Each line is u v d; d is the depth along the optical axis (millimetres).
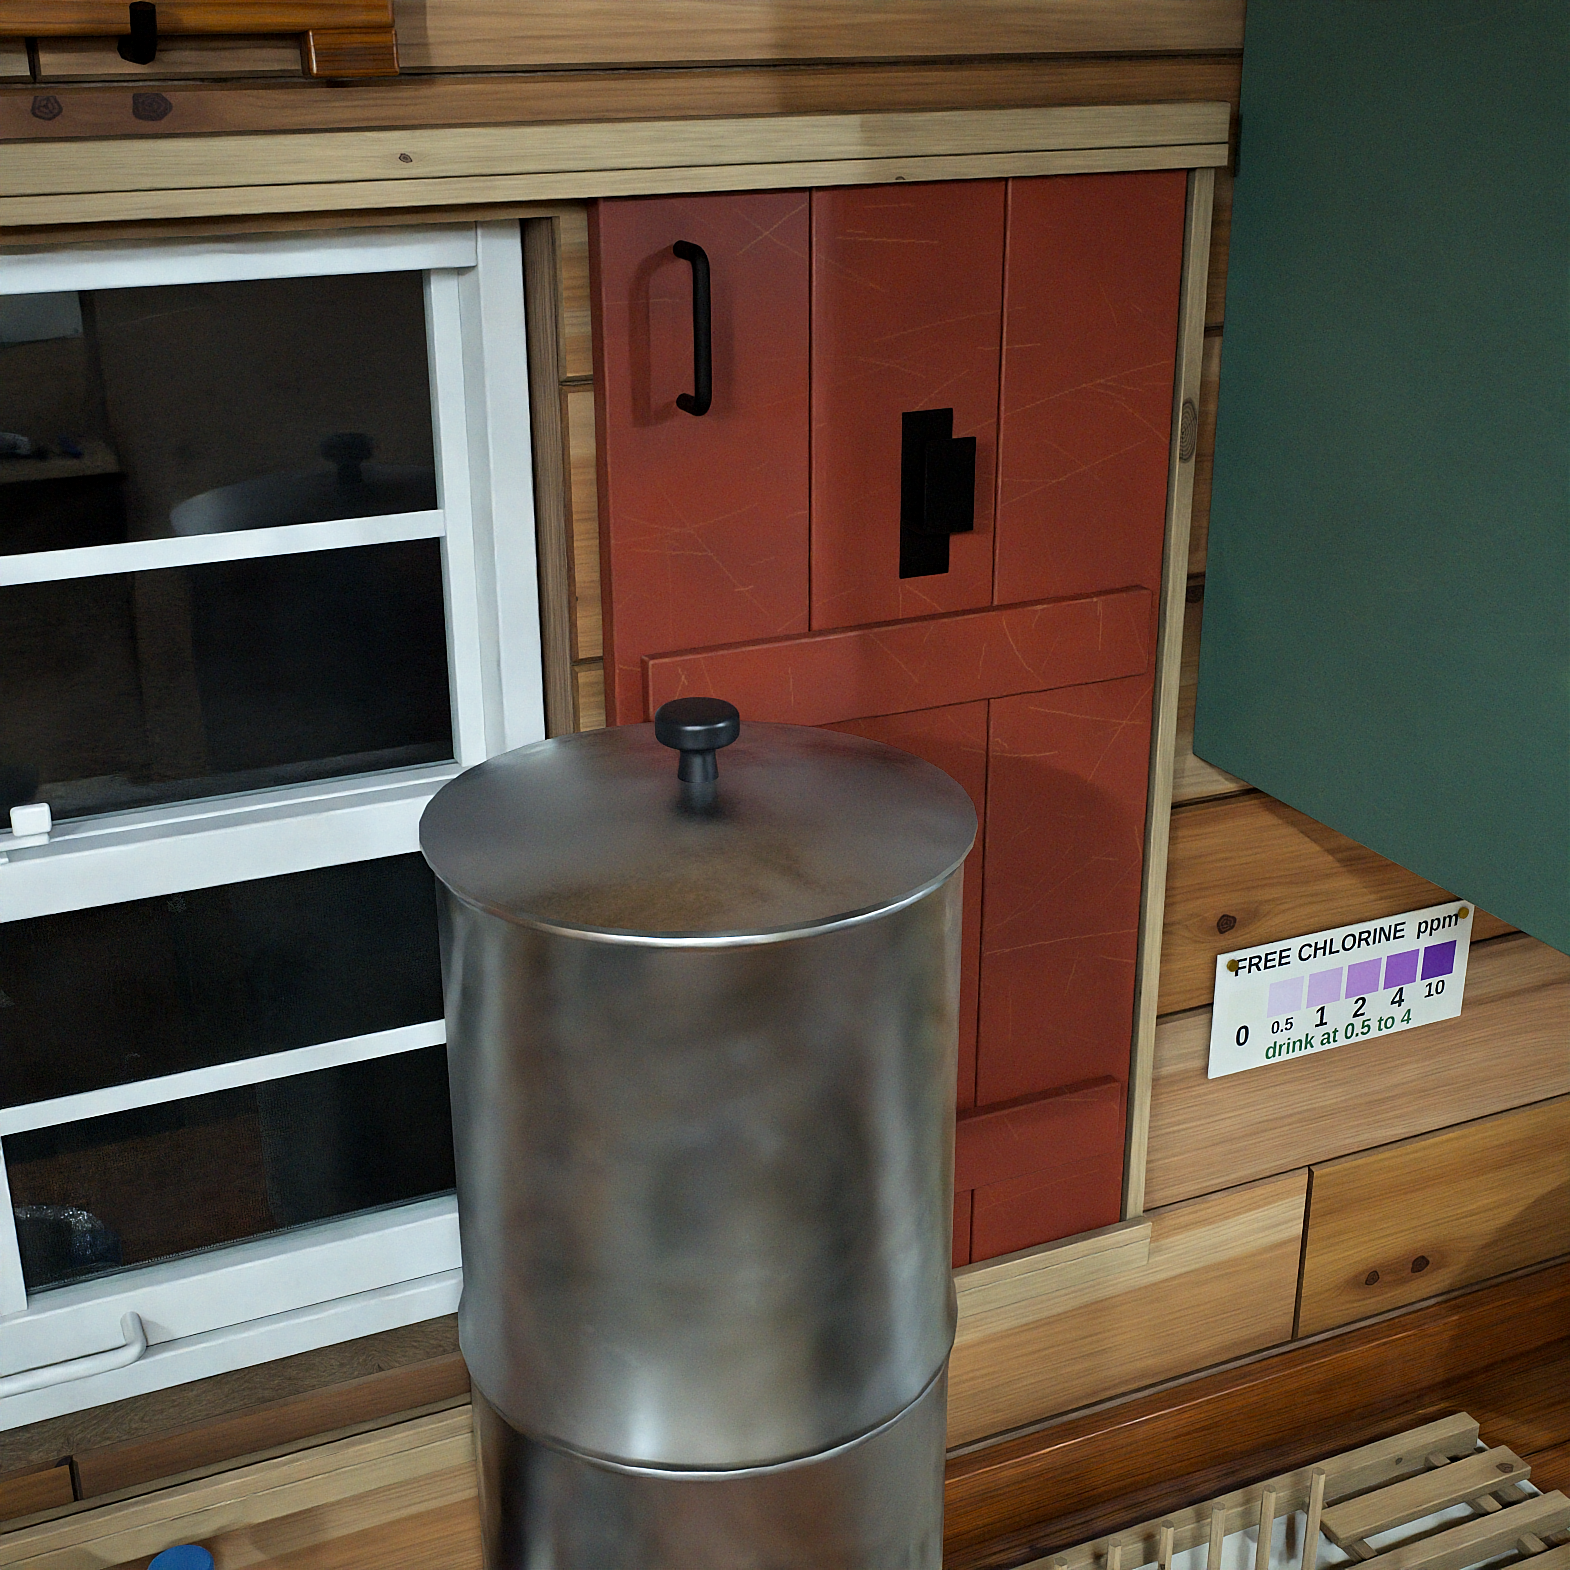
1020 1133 1203
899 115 963
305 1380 1116
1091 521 1097
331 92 888
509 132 890
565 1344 828
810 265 984
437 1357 1134
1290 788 1123
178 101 864
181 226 881
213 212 851
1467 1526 1293
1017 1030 1192
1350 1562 1315
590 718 1039
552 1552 874
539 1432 849
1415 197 966
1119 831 1174
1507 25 899
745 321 977
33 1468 1051
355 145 866
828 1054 779
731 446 996
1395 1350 1429
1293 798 1122
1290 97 1035
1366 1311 1437
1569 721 930
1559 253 892
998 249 1021
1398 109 968
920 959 799
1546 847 955
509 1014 788
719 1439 828
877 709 1065
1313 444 1061
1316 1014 1314
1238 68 1070
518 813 818
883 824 808
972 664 1081
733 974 754
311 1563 1138
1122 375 1075
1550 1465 1405
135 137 840
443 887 809
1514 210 912
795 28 964
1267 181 1061
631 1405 825
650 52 939
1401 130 968
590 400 982
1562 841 945
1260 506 1108
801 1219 799
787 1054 771
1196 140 1033
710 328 943
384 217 915
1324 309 1037
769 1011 762
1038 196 1020
